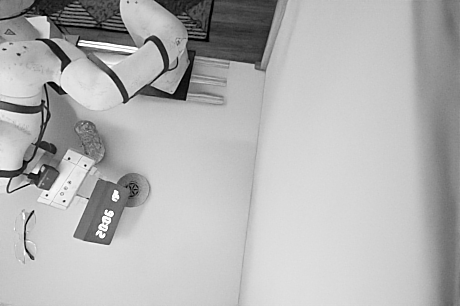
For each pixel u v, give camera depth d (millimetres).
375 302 122
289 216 296
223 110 806
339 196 176
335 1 242
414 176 108
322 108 236
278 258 319
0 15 495
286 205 317
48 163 562
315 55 284
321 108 239
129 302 677
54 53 448
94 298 679
